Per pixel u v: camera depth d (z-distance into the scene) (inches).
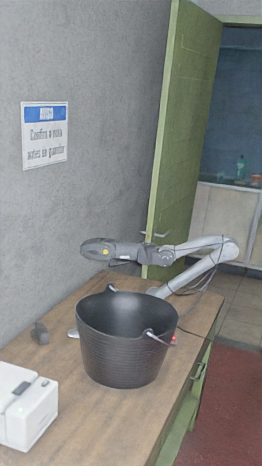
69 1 55.51
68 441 46.19
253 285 175.89
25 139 54.20
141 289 82.11
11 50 47.87
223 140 273.49
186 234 117.91
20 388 44.47
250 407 107.02
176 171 93.90
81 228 76.04
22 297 63.56
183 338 67.07
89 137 70.07
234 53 251.17
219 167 281.49
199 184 172.18
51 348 61.89
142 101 87.07
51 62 55.30
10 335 63.19
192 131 96.82
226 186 168.64
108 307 60.12
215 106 266.79
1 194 52.78
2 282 57.81
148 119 92.83
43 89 55.20
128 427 48.74
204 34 86.24
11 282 59.83
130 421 49.64
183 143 93.00
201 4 96.06
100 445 46.01
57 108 59.07
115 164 82.64
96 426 48.51
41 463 43.29
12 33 47.32
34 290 66.31
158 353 52.01
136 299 60.03
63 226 69.67
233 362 124.39
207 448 93.66
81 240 77.31
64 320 69.37
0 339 60.97
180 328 68.78
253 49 246.98
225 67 256.01
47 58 54.31
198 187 172.85
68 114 62.32
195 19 79.37
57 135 60.83
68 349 61.98
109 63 69.89
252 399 109.89
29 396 44.44
